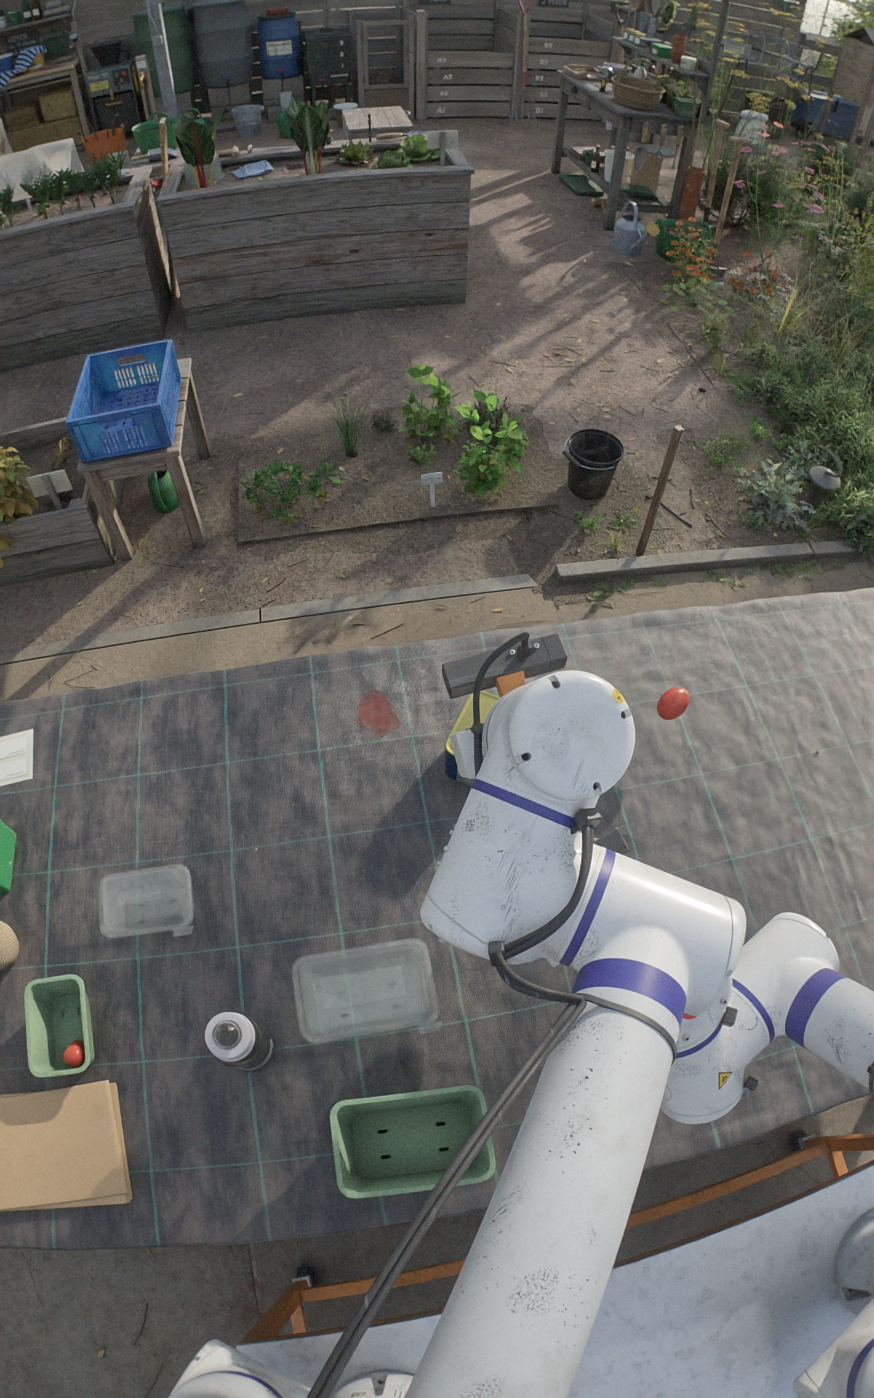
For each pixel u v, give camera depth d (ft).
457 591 7.806
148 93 14.266
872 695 4.132
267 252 9.899
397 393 9.774
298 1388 2.161
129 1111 2.841
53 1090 2.815
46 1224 2.524
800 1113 2.873
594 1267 1.127
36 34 15.290
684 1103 2.159
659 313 11.400
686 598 7.861
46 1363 3.827
